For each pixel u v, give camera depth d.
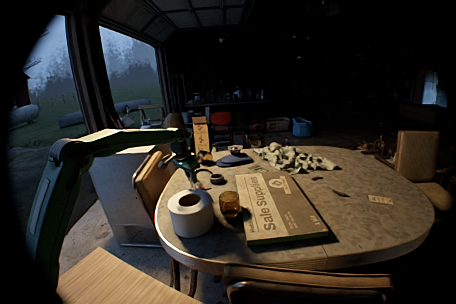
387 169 1.020
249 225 0.666
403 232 0.599
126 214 1.432
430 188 1.282
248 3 3.048
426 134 1.317
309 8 3.081
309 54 5.312
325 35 5.126
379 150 1.931
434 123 3.214
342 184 0.920
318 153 1.290
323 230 0.619
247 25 4.926
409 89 5.729
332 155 1.246
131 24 2.799
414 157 1.359
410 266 0.757
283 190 0.854
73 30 1.737
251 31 5.062
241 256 0.584
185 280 1.282
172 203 0.682
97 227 1.801
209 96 4.435
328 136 4.015
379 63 5.300
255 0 2.853
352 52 5.305
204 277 1.301
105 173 1.302
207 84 5.555
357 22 4.965
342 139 3.795
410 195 0.783
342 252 0.564
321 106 5.895
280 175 0.981
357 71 5.416
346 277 0.392
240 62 5.360
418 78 5.098
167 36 4.362
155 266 1.393
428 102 5.090
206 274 1.323
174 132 0.642
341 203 0.786
